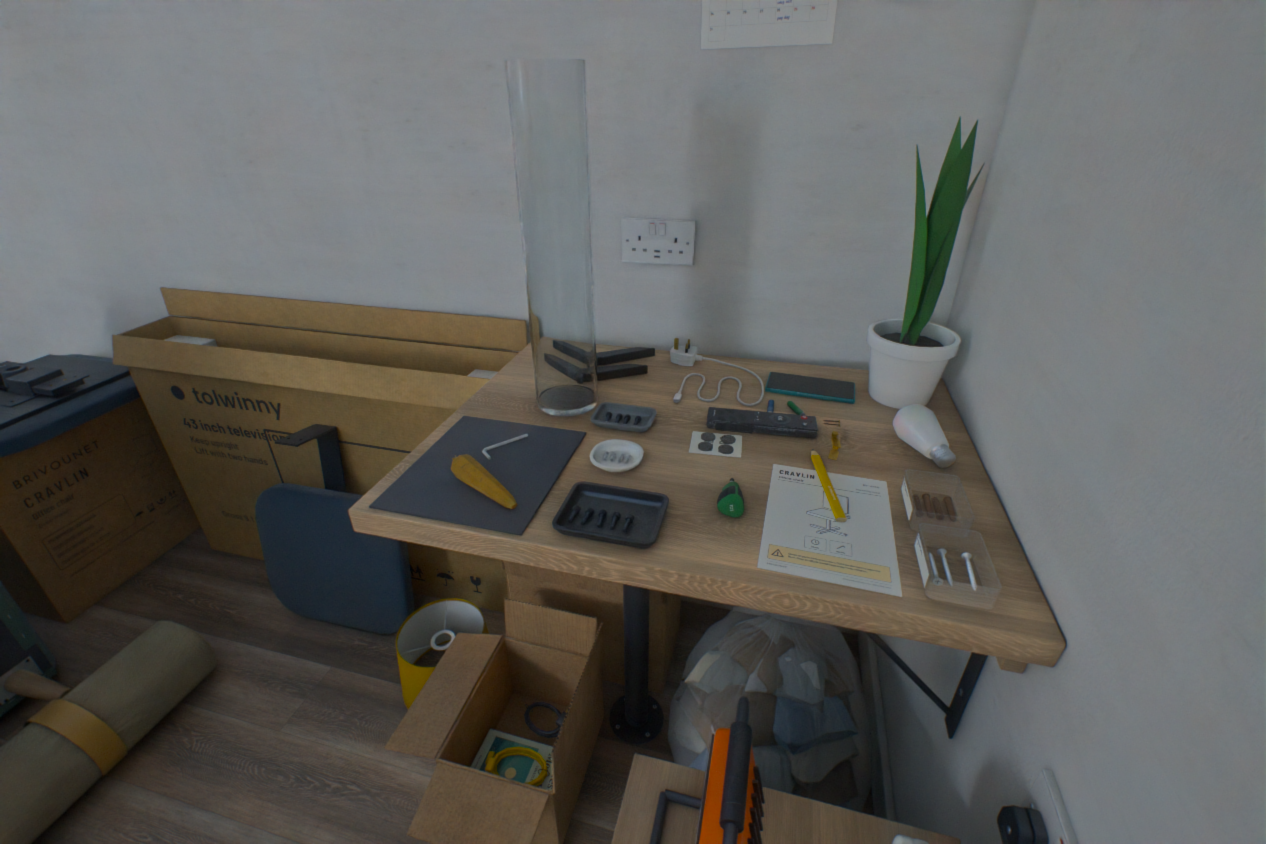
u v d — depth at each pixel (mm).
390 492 759
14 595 1517
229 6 1150
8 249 1636
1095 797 485
